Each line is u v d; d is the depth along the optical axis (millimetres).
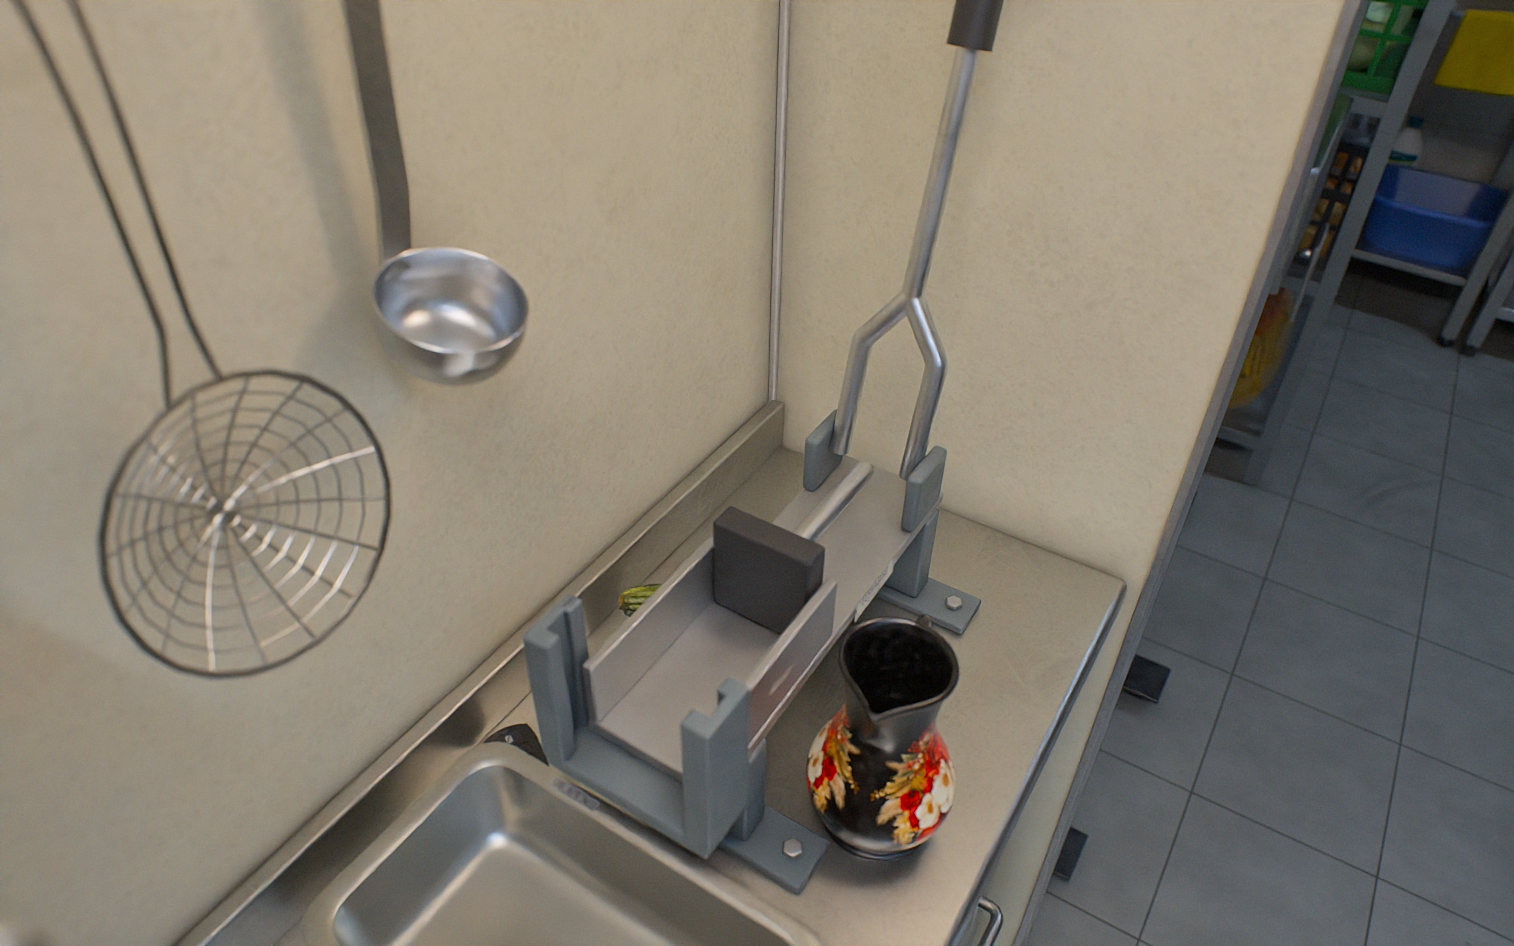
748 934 573
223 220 441
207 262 442
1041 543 901
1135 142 677
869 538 750
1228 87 628
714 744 512
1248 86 621
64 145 374
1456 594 2050
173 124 407
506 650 729
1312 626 1979
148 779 510
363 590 503
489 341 540
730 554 655
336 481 551
